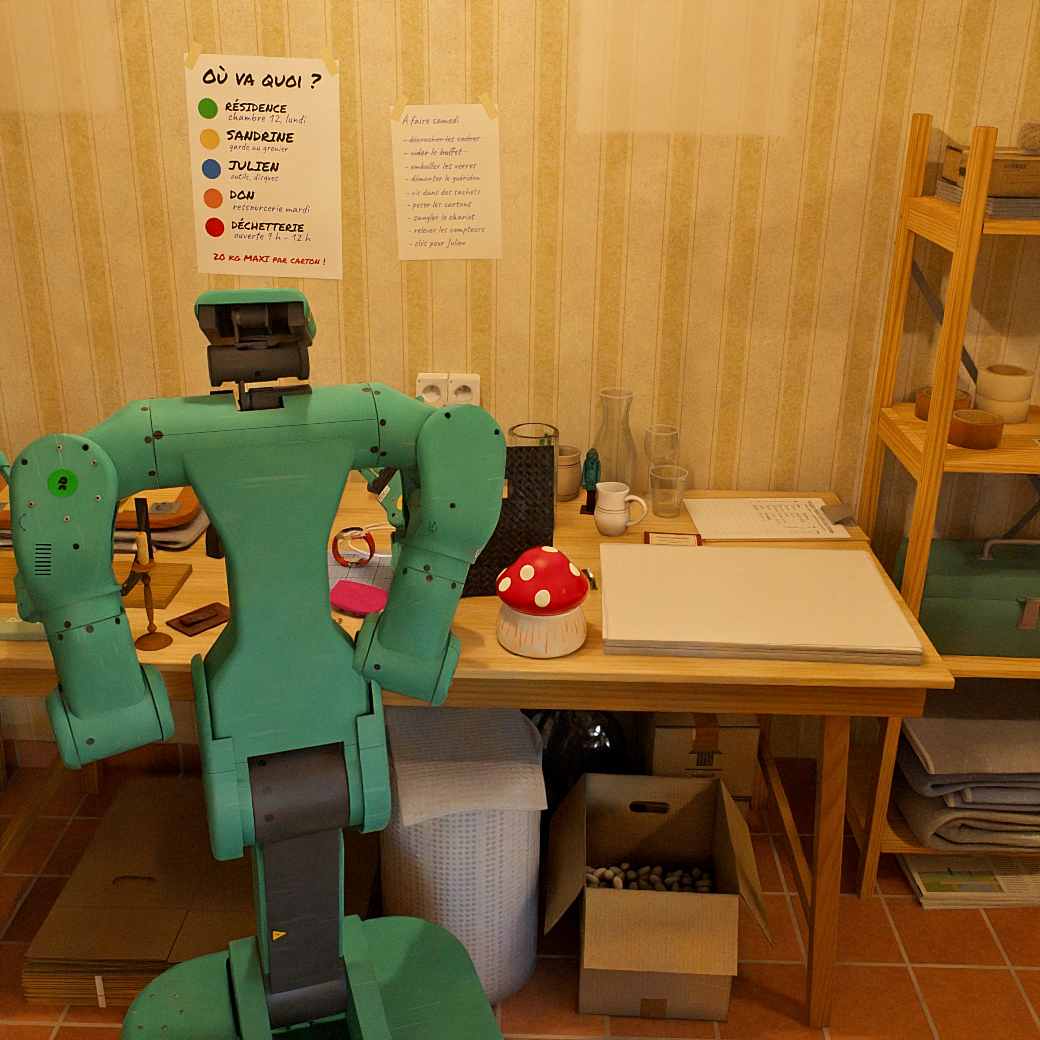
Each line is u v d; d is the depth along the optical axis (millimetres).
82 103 2272
